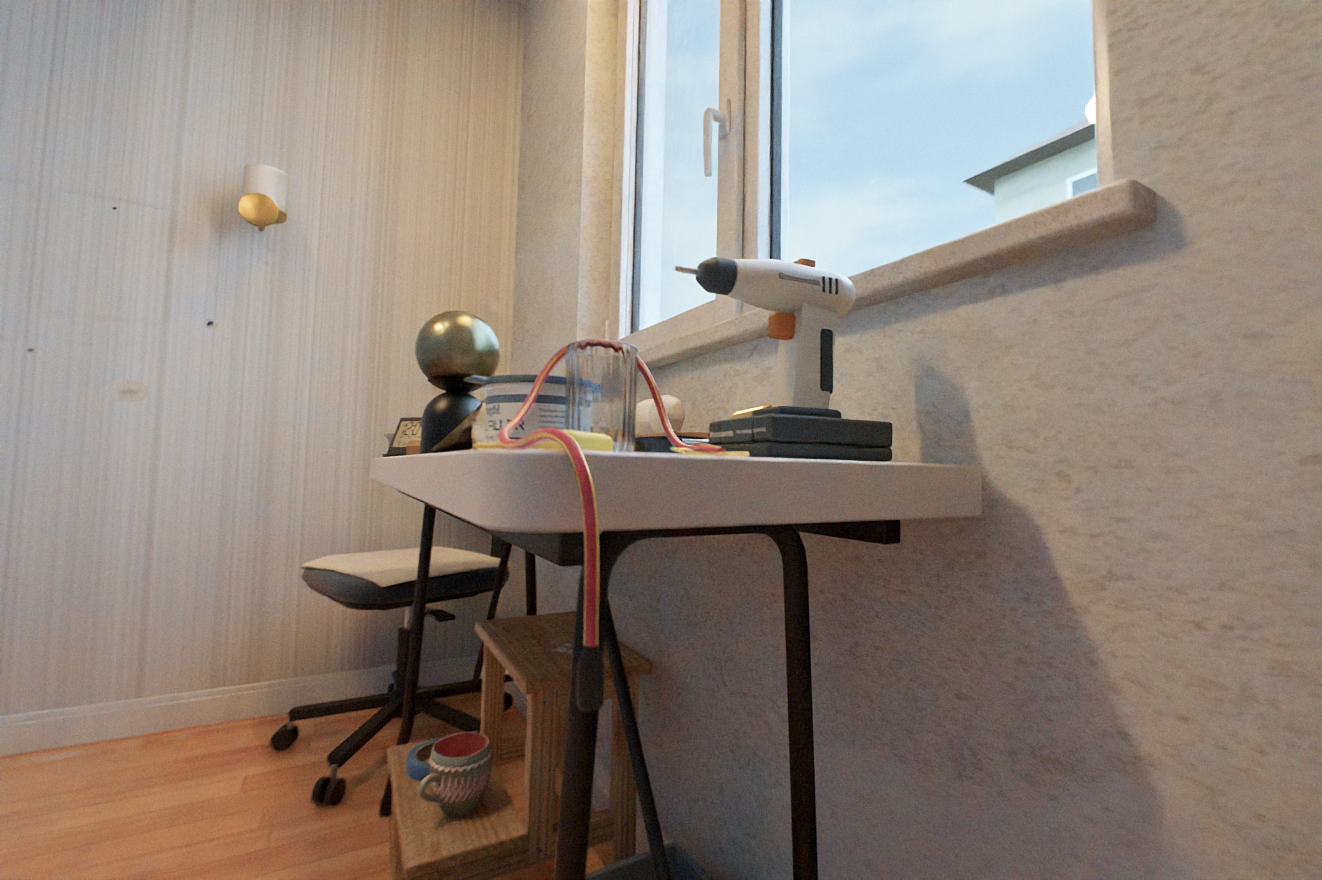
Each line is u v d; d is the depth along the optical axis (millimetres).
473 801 850
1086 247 485
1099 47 566
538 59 1969
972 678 553
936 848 576
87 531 1502
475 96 2058
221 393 1658
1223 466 403
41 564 1456
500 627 1096
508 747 1124
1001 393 543
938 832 575
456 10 2035
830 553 718
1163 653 427
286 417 1735
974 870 541
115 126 1561
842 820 681
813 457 500
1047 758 492
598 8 1588
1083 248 487
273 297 1730
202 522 1624
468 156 2037
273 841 1116
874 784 644
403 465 684
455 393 806
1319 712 357
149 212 1592
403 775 959
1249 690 385
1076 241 480
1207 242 416
